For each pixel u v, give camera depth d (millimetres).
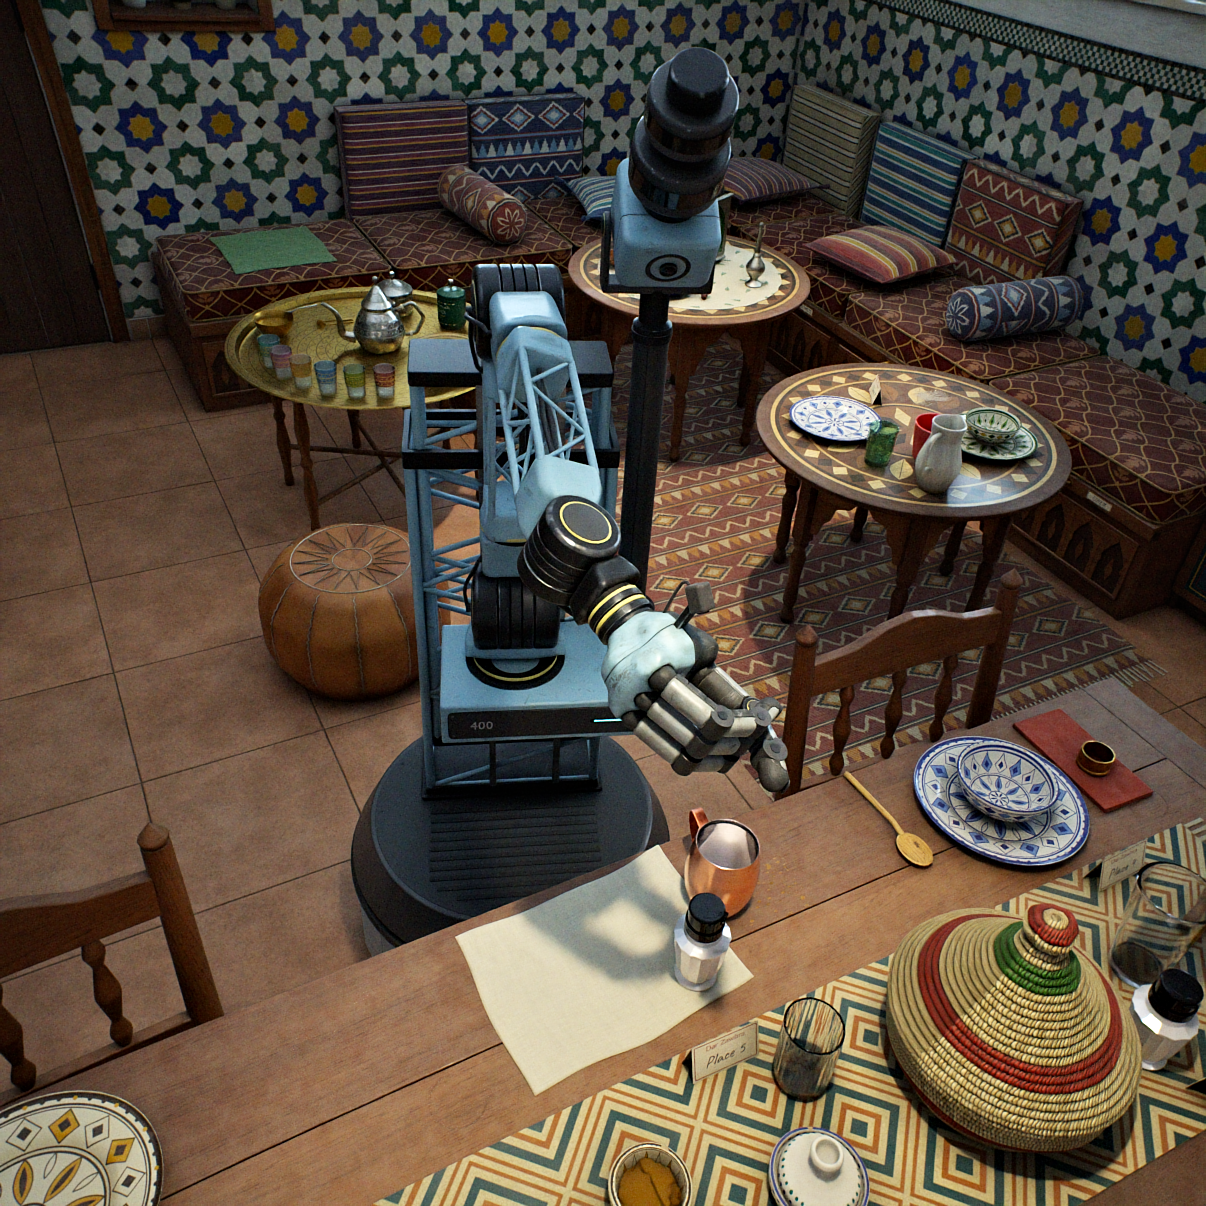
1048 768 1558
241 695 2720
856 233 4007
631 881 1435
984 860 1504
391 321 3120
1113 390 3374
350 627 2557
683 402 3591
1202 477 2997
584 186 4310
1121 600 3152
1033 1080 1116
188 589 3034
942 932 1244
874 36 4379
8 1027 1251
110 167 3834
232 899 2255
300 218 4216
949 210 4098
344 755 2582
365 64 4018
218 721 2646
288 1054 1228
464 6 4065
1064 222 3697
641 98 4583
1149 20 3394
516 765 2147
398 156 4137
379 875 1978
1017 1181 1171
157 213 3980
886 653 1673
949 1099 1144
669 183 1314
